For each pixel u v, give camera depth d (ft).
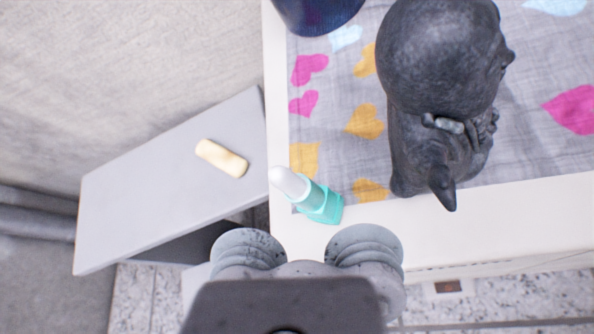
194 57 1.663
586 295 2.032
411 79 0.384
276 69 0.947
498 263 0.833
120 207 1.709
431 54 0.356
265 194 1.358
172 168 1.649
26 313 2.903
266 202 3.267
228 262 0.374
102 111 2.033
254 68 1.776
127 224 1.640
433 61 0.359
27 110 1.963
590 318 1.992
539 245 0.543
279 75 0.933
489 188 0.603
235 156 1.449
